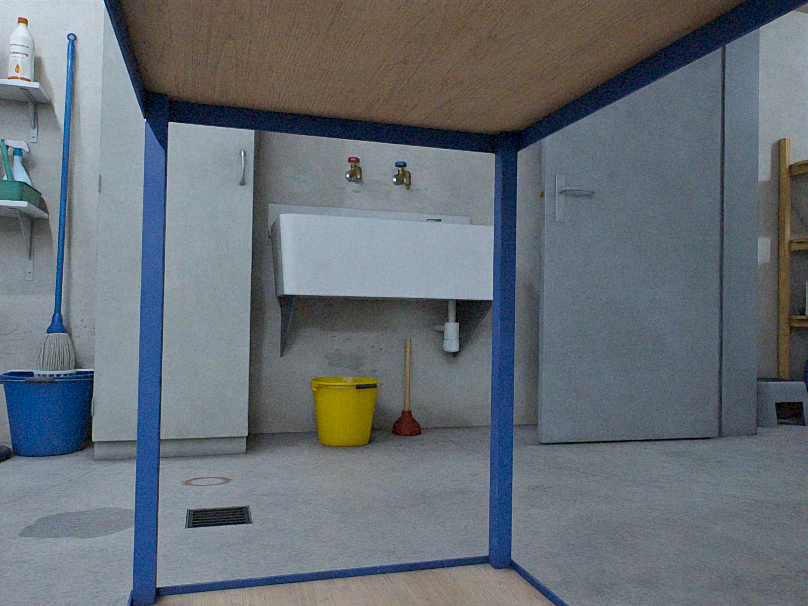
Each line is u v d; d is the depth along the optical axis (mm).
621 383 2760
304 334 2882
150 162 777
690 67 2870
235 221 2363
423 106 813
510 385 910
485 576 876
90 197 2639
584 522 1672
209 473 2104
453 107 814
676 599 1222
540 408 2681
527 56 651
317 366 2897
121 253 2251
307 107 825
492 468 916
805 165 3529
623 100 2782
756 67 3038
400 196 3019
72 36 2628
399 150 3020
